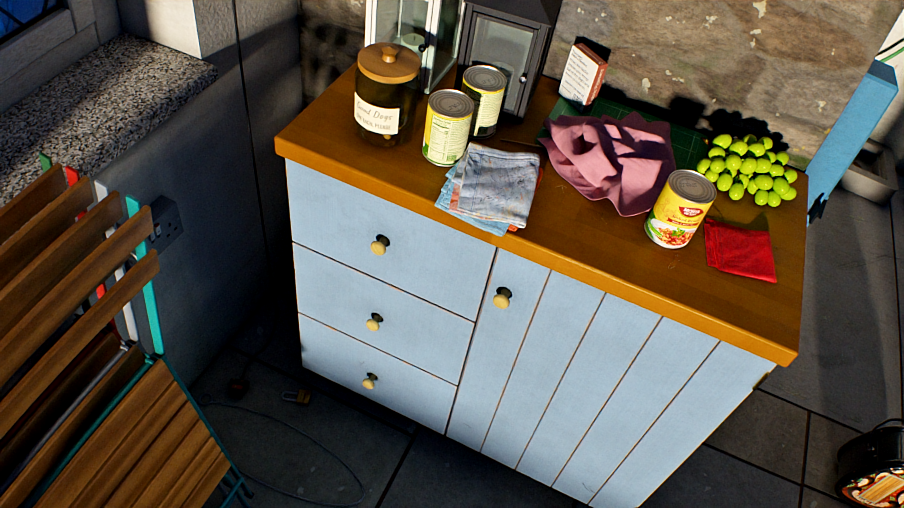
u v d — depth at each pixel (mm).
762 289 991
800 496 1721
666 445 1237
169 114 1144
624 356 1115
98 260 768
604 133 1144
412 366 1440
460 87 1185
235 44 1307
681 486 1700
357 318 1400
